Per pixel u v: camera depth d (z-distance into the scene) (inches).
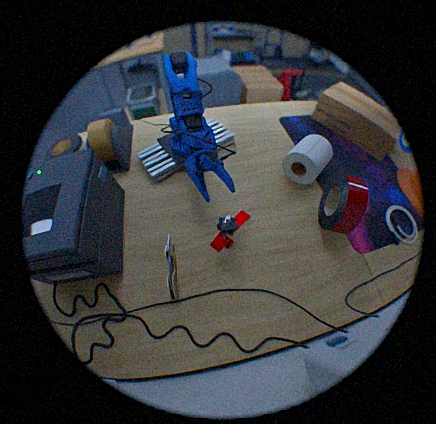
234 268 15.16
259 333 12.86
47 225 9.72
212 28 89.38
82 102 93.44
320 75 110.49
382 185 19.62
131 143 22.02
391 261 15.30
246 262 15.40
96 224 12.09
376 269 15.00
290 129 23.88
